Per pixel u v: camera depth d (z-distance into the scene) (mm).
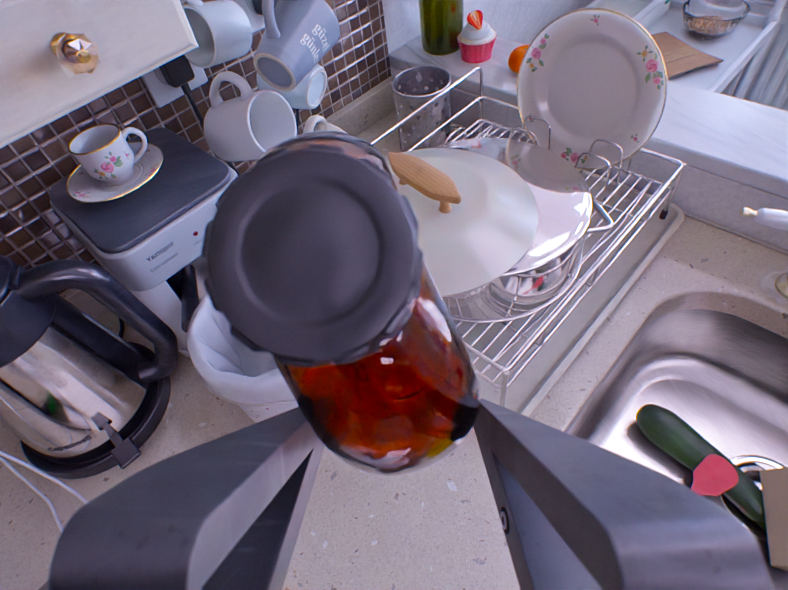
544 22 1319
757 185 636
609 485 80
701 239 696
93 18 413
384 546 498
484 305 552
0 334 451
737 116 701
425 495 525
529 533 106
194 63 632
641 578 63
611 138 673
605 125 676
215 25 592
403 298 67
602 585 68
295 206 68
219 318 580
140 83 652
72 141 549
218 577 99
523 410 551
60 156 625
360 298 67
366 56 915
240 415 614
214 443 99
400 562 487
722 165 651
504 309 558
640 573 63
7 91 394
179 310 617
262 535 106
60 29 400
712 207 696
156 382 644
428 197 509
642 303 641
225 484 81
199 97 720
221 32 599
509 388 587
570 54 661
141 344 706
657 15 1319
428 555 488
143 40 449
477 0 1077
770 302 617
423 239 505
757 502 600
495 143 645
